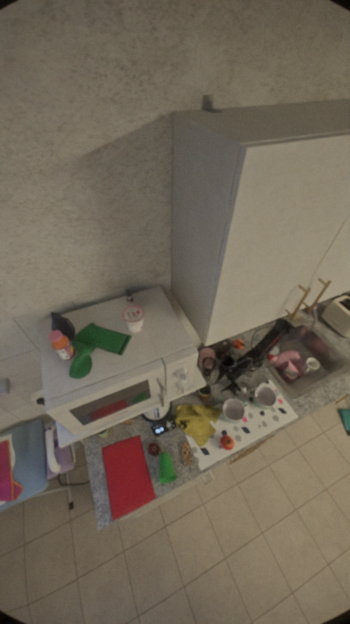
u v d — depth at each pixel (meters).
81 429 0.778
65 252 0.720
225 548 1.573
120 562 1.525
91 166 0.589
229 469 1.864
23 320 0.832
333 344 1.583
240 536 1.612
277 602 1.419
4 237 0.621
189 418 1.229
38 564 1.514
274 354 1.666
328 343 1.585
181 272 0.850
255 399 1.257
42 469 1.121
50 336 0.634
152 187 0.689
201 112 0.574
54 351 0.723
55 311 0.862
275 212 0.526
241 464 1.887
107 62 0.475
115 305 0.851
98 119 0.531
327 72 0.662
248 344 1.576
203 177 0.536
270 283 0.734
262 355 1.243
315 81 0.666
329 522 1.665
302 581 1.478
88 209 0.659
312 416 2.136
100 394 0.661
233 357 1.511
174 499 1.737
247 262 0.612
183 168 0.607
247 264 0.618
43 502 1.717
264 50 0.567
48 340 0.749
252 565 1.524
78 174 0.590
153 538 1.600
